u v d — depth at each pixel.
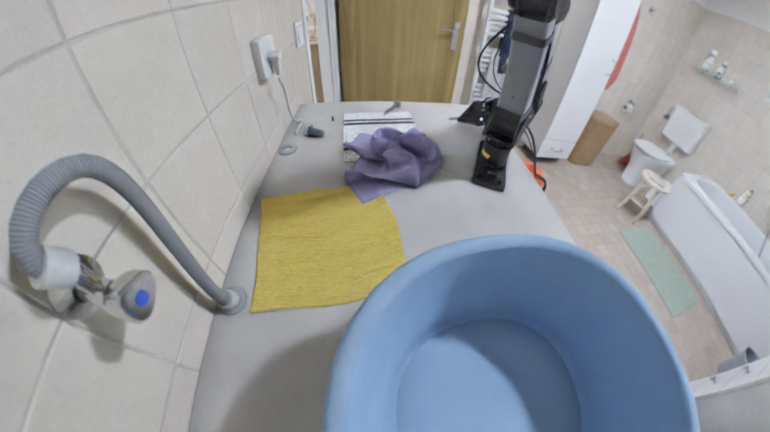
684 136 1.581
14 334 0.055
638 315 0.192
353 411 0.151
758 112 0.850
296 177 0.504
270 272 0.349
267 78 0.450
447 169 0.542
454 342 0.289
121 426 0.111
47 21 0.065
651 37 1.393
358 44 1.511
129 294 0.106
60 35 0.079
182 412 0.190
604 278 0.225
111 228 0.150
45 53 0.072
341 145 0.593
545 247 0.248
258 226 0.410
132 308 0.106
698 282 1.179
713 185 1.310
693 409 0.107
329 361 0.270
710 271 1.075
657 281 1.260
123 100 0.153
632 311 0.198
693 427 0.096
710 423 0.395
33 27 0.057
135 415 0.130
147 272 0.125
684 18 1.173
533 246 0.249
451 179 0.518
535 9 0.273
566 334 0.268
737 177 1.126
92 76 0.116
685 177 1.305
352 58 1.584
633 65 1.629
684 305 1.104
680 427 0.106
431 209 0.455
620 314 0.211
